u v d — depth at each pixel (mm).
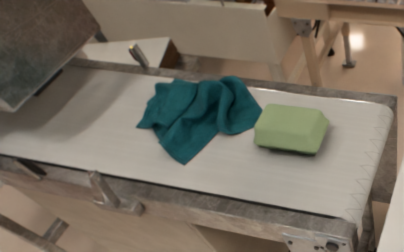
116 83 969
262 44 1630
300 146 751
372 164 781
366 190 752
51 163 840
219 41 1677
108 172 806
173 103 875
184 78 966
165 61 1538
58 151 850
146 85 956
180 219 815
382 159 1095
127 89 953
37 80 791
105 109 917
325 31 2280
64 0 812
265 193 746
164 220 940
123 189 781
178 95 889
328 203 723
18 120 918
